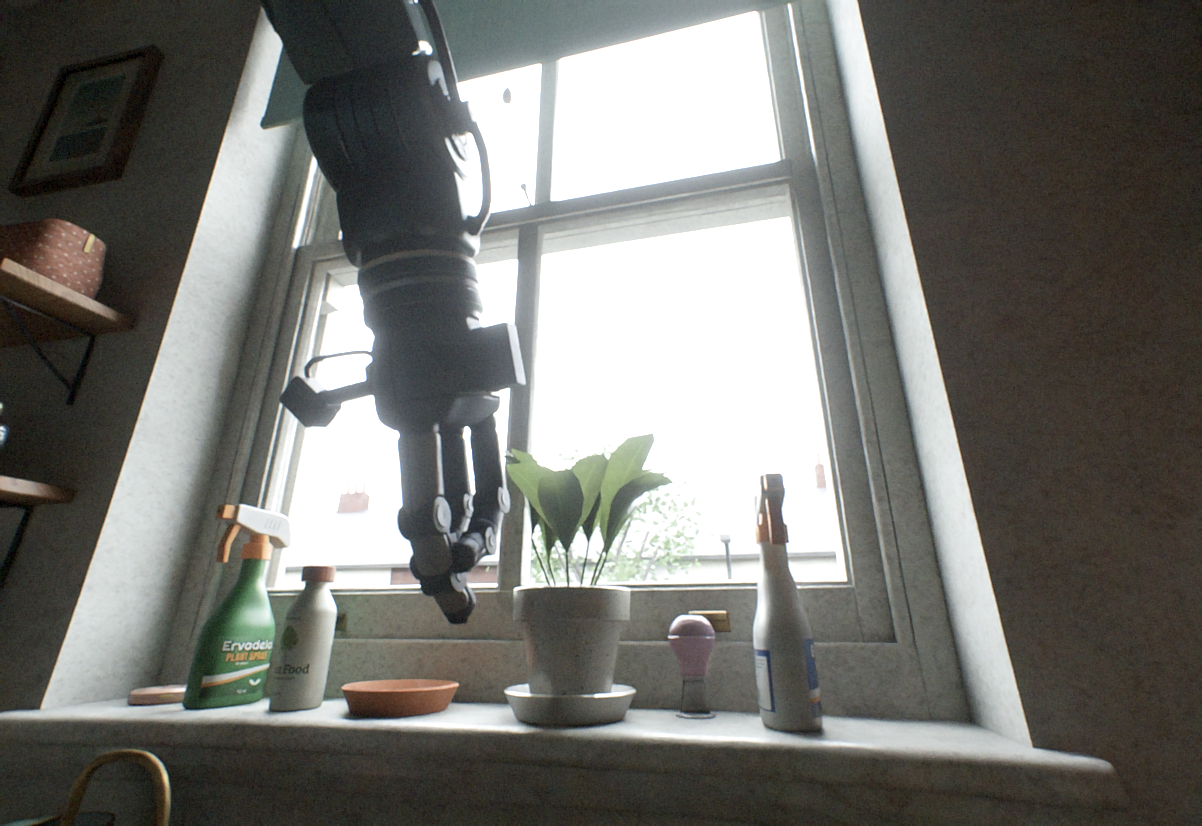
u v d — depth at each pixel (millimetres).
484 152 292
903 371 672
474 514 284
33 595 737
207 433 901
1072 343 531
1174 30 613
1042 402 520
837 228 777
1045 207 582
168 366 849
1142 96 597
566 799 498
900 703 577
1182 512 468
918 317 602
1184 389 497
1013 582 479
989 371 541
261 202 1047
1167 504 472
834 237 773
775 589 541
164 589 817
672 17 860
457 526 286
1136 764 425
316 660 633
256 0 1107
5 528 789
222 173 972
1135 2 636
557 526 580
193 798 593
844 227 774
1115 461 491
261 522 727
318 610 647
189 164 980
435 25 267
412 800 539
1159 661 441
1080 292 545
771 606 531
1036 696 450
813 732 488
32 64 1228
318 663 634
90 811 562
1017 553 485
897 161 642
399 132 271
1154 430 492
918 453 643
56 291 776
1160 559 461
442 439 305
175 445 849
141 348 850
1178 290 525
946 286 579
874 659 595
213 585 833
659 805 479
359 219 265
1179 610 448
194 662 653
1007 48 657
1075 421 509
